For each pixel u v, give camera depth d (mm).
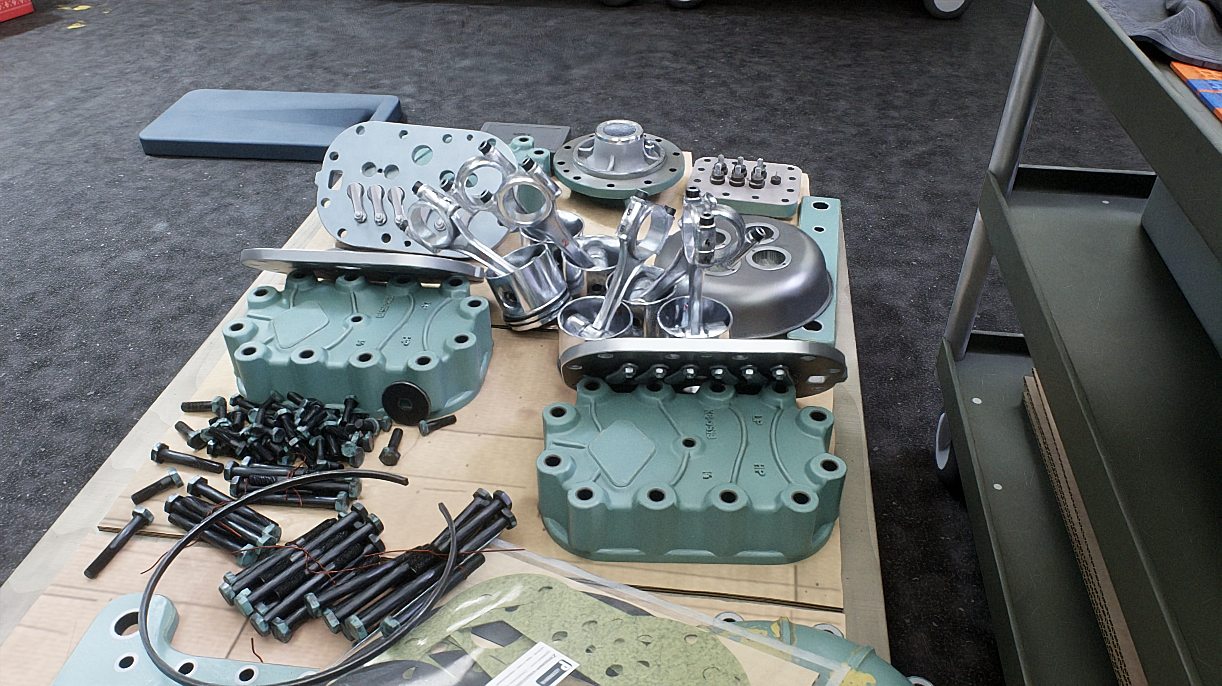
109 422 1107
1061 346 624
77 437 1086
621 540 738
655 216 922
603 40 2180
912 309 1287
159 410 907
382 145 1135
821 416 795
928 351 1210
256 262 952
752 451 764
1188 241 708
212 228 1479
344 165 1137
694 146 1713
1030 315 684
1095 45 601
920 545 948
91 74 2023
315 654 677
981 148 1699
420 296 953
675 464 753
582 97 1903
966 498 812
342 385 874
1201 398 614
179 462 829
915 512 985
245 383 876
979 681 823
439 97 1908
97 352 1218
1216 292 659
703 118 1815
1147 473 558
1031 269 701
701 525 727
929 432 1085
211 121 1732
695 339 756
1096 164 1644
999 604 699
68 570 741
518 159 1207
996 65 2035
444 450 850
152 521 779
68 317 1283
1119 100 556
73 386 1162
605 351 759
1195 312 687
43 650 681
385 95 1829
